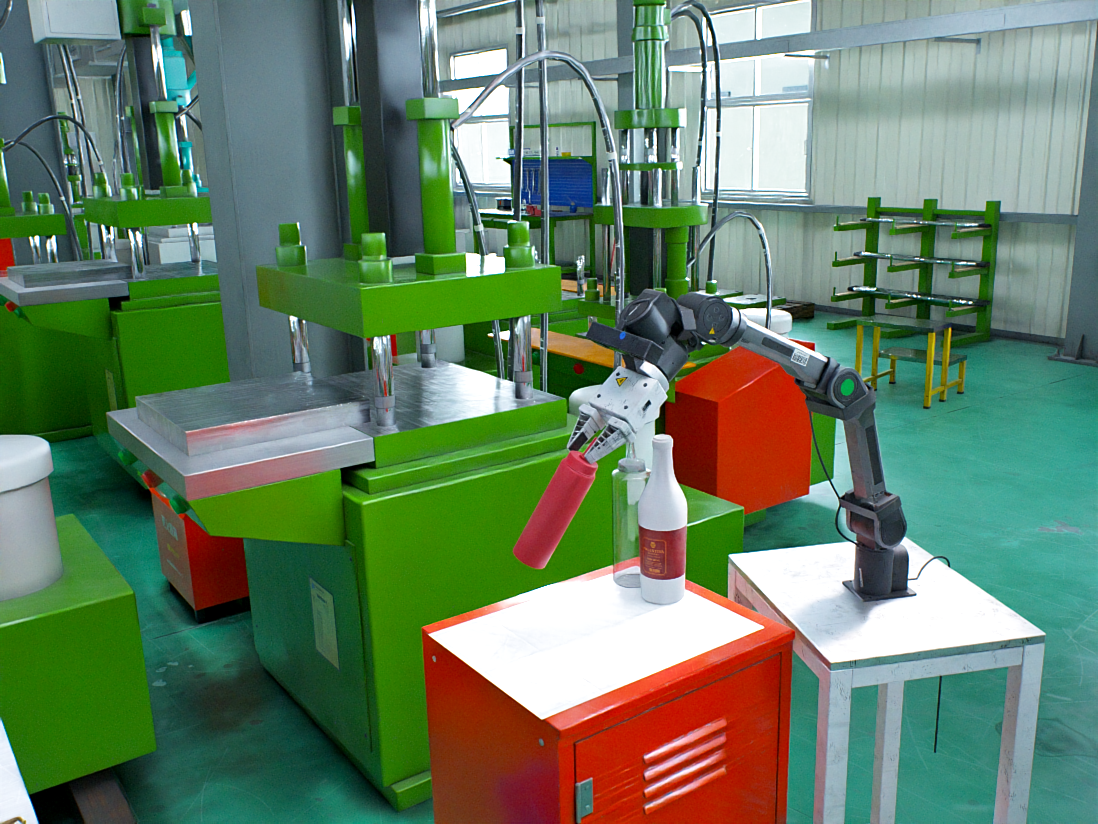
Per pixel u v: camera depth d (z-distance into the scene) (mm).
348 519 2440
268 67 3574
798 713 2954
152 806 2612
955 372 7121
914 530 4297
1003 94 7967
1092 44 7365
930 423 5881
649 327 1420
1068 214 7695
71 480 5268
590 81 2768
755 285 10435
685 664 1514
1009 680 1639
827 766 1574
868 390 1641
